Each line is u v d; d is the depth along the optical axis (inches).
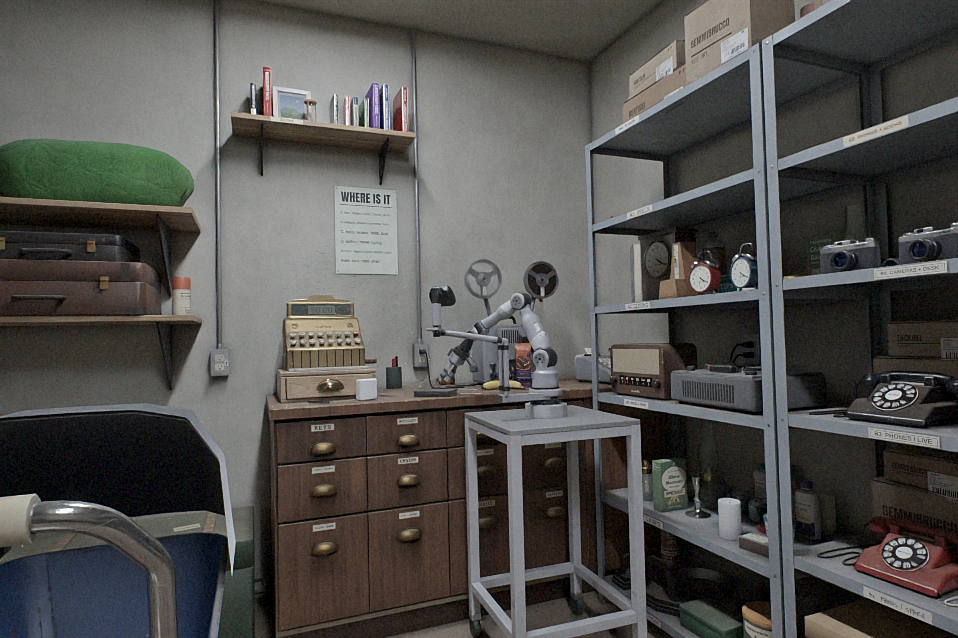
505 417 80.27
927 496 59.16
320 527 80.12
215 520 89.56
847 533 73.98
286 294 102.76
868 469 71.35
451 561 87.19
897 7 57.28
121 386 92.66
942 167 62.50
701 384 73.86
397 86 112.01
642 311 100.26
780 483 61.68
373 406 82.83
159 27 96.70
